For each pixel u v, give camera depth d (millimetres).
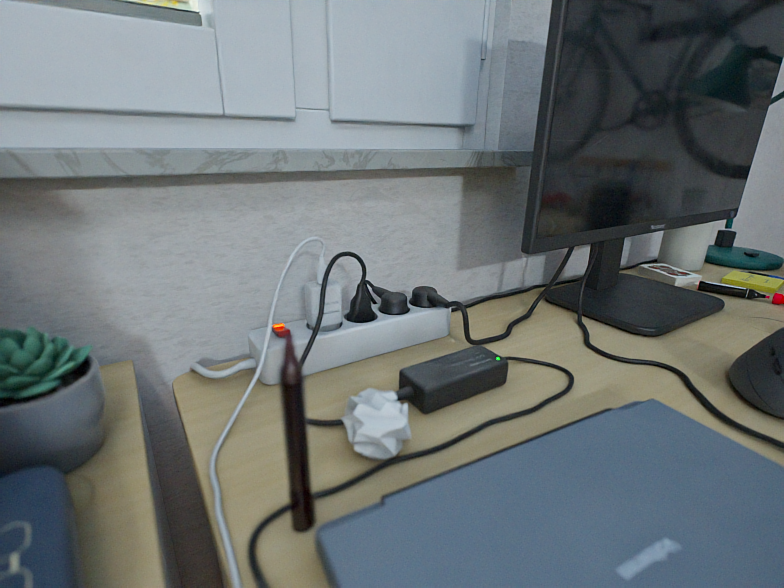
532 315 622
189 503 574
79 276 432
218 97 465
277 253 536
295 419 243
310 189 534
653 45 490
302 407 244
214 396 415
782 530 252
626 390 437
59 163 367
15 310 413
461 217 681
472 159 607
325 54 524
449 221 670
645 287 707
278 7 471
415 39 568
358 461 334
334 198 555
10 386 272
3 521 219
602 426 342
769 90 678
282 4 472
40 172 362
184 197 462
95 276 439
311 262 565
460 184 660
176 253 474
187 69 443
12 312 412
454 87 622
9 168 351
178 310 493
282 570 249
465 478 287
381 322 487
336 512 288
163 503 511
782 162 1309
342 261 589
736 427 375
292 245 544
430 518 256
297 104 524
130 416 367
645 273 815
